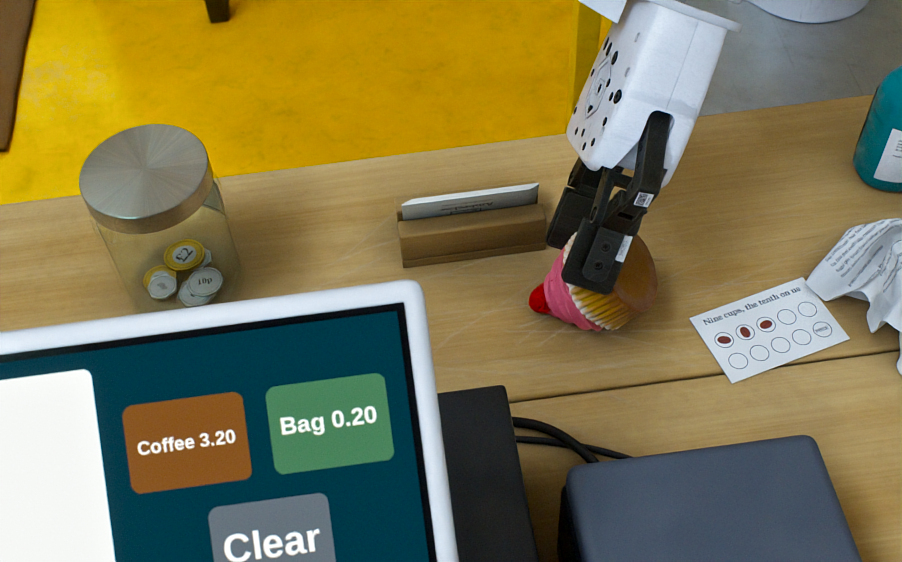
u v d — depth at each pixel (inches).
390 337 15.55
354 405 15.48
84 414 15.41
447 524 15.66
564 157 31.42
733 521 20.04
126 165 25.87
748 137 31.51
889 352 26.78
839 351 26.84
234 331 15.49
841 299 27.80
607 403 26.29
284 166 81.03
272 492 15.49
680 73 23.07
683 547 19.78
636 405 26.21
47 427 15.39
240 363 15.48
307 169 31.69
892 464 24.89
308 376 15.51
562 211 27.25
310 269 29.37
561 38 88.24
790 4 45.83
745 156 31.06
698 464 20.79
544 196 30.53
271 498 15.49
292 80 86.89
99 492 15.41
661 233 29.47
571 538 21.09
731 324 27.47
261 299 15.71
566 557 22.19
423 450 15.60
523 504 20.52
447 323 28.02
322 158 81.32
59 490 15.39
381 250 29.65
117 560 15.41
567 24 89.28
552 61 86.59
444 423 21.70
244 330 15.50
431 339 27.74
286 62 88.28
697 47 22.98
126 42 90.96
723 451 20.94
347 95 85.45
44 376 15.39
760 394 26.21
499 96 84.42
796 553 19.59
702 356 26.97
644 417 26.00
